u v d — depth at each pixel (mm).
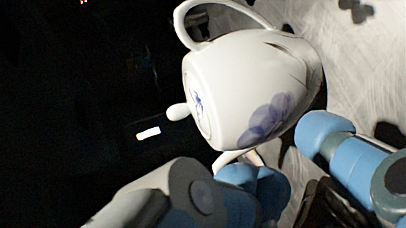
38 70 2338
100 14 2960
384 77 142
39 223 1320
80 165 2605
